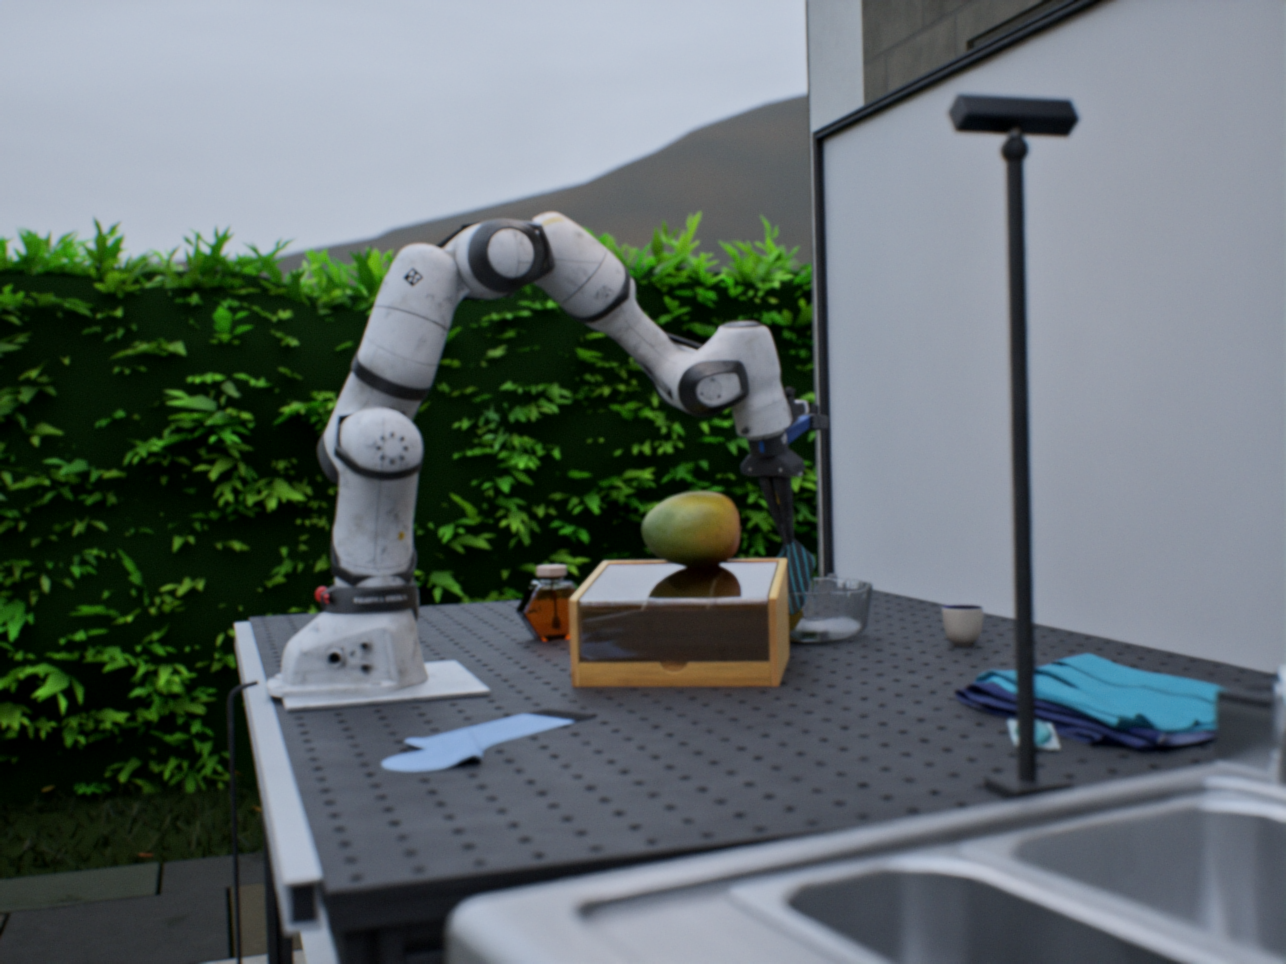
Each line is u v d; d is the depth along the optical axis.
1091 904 0.833
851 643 2.318
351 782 1.465
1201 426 2.057
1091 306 2.299
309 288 5.908
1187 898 1.036
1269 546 1.934
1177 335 2.100
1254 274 1.943
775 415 2.240
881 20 3.430
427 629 2.638
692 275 6.404
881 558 3.045
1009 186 1.327
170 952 3.512
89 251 5.657
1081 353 2.330
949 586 2.771
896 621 2.566
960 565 2.727
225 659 5.303
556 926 0.798
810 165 3.855
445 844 1.231
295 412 5.530
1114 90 2.222
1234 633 2.007
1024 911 0.866
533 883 1.162
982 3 2.992
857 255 3.102
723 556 2.150
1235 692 1.115
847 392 3.175
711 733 1.654
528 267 2.006
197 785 5.282
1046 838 0.979
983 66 2.584
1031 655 1.338
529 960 0.754
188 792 5.087
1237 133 1.965
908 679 1.972
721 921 0.831
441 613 2.876
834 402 3.242
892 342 2.961
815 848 0.933
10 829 4.725
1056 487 2.412
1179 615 2.119
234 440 5.322
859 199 3.083
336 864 1.181
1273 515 1.925
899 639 2.347
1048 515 2.437
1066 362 2.371
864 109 3.011
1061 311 2.379
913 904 0.921
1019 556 1.336
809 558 2.352
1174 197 2.095
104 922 3.749
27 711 5.115
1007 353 2.542
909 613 2.671
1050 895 0.852
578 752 1.575
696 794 1.377
